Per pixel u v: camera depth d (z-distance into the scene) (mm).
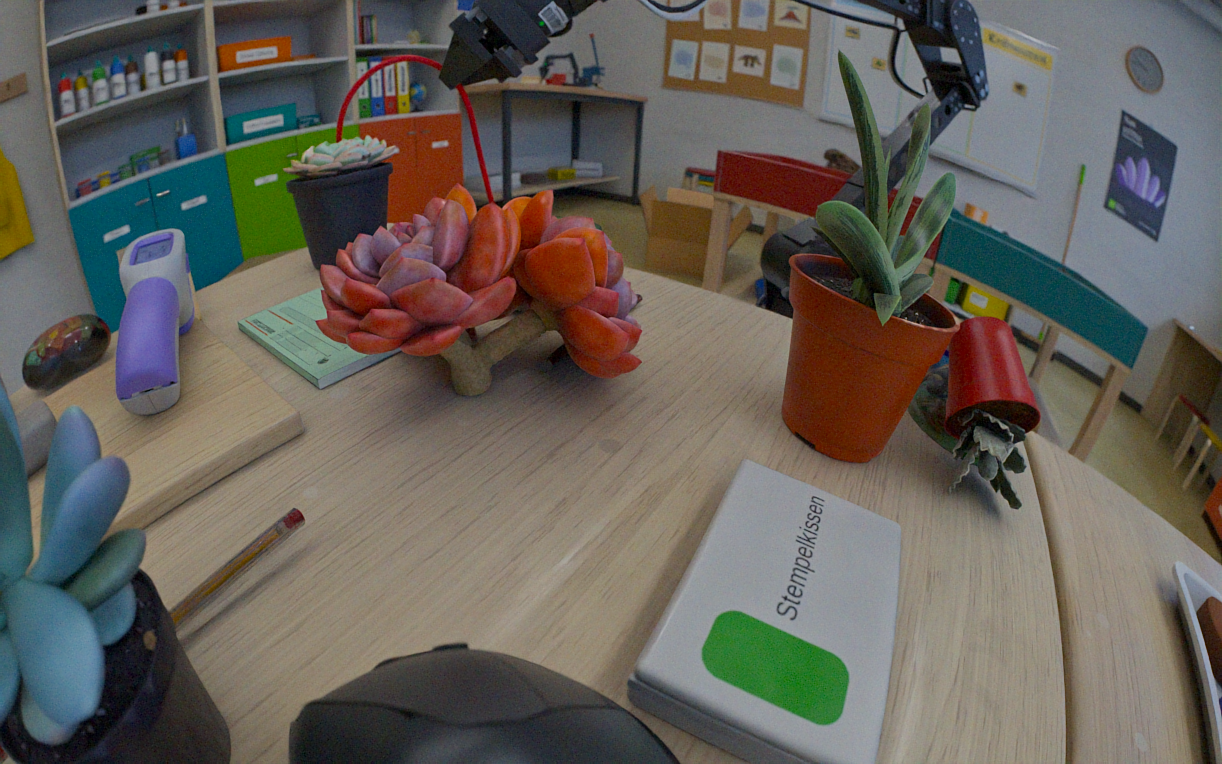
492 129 3081
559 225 195
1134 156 1095
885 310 147
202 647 134
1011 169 1819
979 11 1372
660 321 319
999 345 169
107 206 1241
